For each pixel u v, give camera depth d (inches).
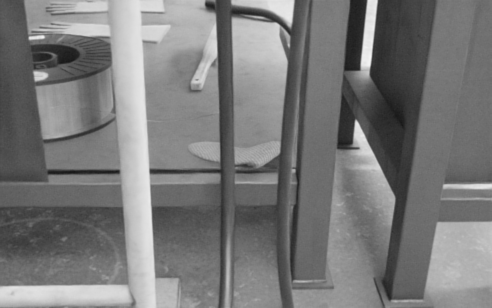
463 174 36.99
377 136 42.79
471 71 34.24
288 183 26.33
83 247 43.18
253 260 42.14
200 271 41.01
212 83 51.06
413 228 36.03
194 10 71.50
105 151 40.08
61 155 39.51
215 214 47.10
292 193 37.48
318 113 34.89
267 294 39.07
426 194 35.09
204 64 51.65
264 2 75.27
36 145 22.07
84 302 24.92
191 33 63.45
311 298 38.80
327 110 34.83
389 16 47.05
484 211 36.18
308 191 37.00
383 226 45.98
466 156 36.48
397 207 36.82
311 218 37.81
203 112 45.81
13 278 40.12
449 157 36.46
